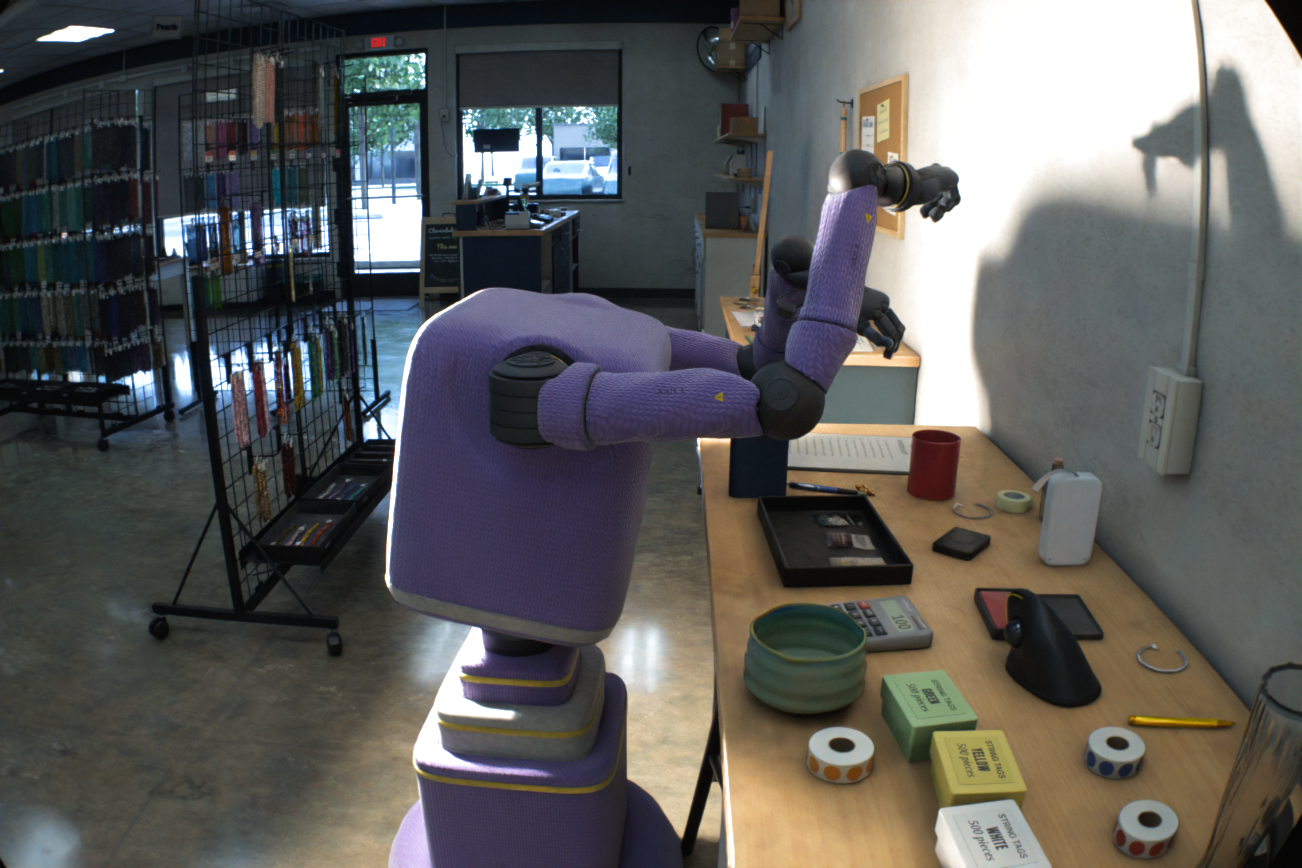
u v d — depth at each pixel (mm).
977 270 1887
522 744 1441
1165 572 1076
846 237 1046
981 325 1869
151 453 4426
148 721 2192
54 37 6855
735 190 9088
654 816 1703
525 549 1254
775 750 828
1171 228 1054
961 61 1915
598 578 1263
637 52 8726
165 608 2614
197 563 3177
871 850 688
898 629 1011
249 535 2529
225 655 2565
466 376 1203
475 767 1424
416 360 1205
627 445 1207
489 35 8715
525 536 1248
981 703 889
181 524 3528
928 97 2209
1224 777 712
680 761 2160
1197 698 854
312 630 2745
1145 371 1149
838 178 1066
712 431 1066
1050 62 1413
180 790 1932
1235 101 845
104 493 3844
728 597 1135
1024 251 1608
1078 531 1182
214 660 2532
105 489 3895
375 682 2475
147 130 4429
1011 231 1672
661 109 8883
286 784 2007
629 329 1346
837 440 1755
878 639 995
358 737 2217
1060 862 647
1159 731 807
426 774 1436
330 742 2188
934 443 1428
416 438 1226
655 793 2040
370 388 5736
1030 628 911
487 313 1276
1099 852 650
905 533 1326
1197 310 991
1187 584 1015
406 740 2217
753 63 7104
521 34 8705
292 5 7848
